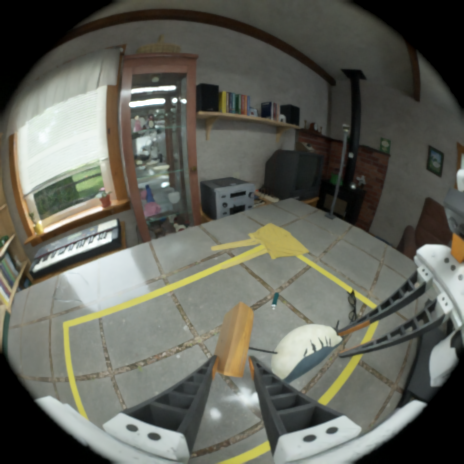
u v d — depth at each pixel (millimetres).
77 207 860
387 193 1649
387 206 1704
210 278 497
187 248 625
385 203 1723
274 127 1502
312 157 1277
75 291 374
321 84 1507
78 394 98
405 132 1013
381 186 1672
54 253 583
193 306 406
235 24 564
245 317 142
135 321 342
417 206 1233
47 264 508
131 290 430
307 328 158
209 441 108
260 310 398
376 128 1407
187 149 863
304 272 514
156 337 314
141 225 905
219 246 635
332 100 1767
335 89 1607
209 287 466
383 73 608
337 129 1978
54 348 167
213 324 362
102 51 290
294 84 1321
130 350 268
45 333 185
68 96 360
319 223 815
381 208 1805
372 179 1767
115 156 860
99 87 522
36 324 184
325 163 2262
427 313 53
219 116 1016
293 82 1300
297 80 1306
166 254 590
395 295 107
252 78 1081
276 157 1314
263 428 136
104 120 704
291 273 513
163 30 434
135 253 585
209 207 1089
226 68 921
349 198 1749
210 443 103
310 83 1414
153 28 375
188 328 348
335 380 203
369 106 1310
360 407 112
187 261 561
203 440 108
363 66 734
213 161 1341
